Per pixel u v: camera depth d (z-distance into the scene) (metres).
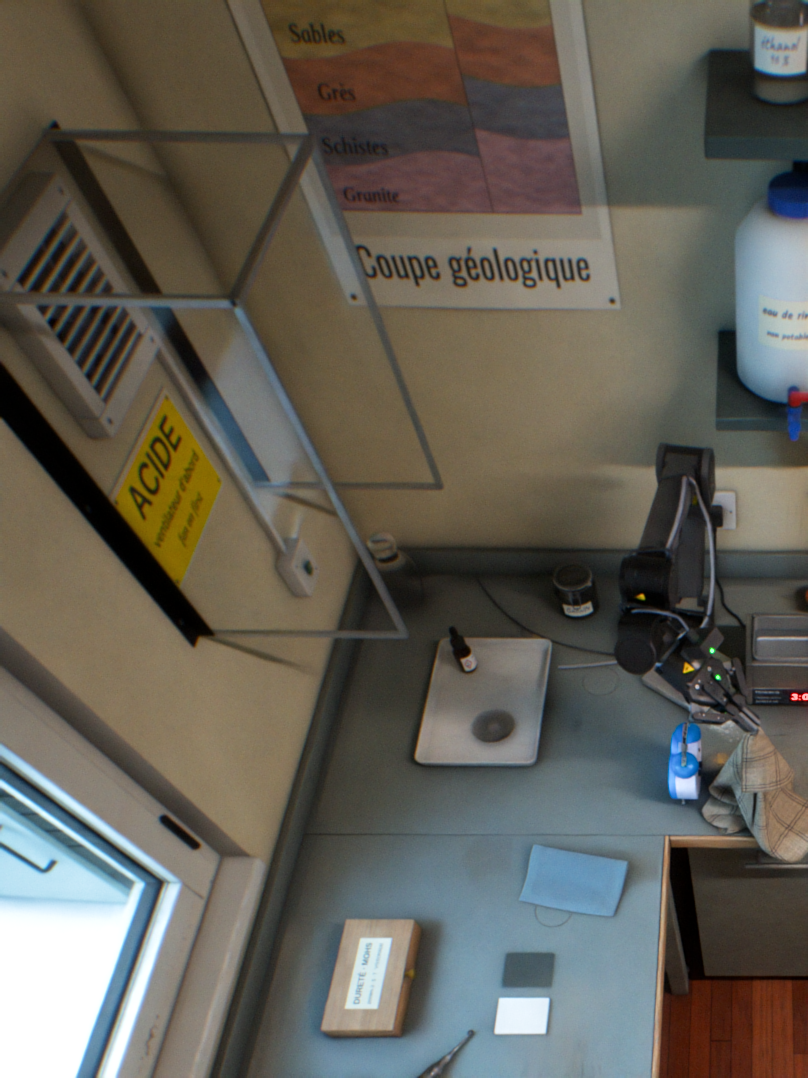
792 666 1.557
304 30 1.051
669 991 2.351
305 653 1.555
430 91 1.104
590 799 1.564
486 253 1.271
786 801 1.560
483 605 1.769
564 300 1.331
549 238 1.255
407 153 1.162
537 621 1.752
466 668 1.667
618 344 1.396
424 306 1.337
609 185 1.200
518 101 1.113
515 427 1.525
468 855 1.507
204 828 1.309
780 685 1.604
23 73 0.953
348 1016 1.332
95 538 1.058
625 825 1.540
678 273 1.302
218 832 1.320
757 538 1.745
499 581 1.800
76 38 1.027
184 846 1.260
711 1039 2.292
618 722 1.642
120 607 1.100
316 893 1.469
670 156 1.170
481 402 1.483
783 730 1.640
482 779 1.579
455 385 1.455
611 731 1.632
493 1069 1.339
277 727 1.464
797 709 1.664
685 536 1.443
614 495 1.652
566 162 1.173
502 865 1.500
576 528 1.720
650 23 1.050
